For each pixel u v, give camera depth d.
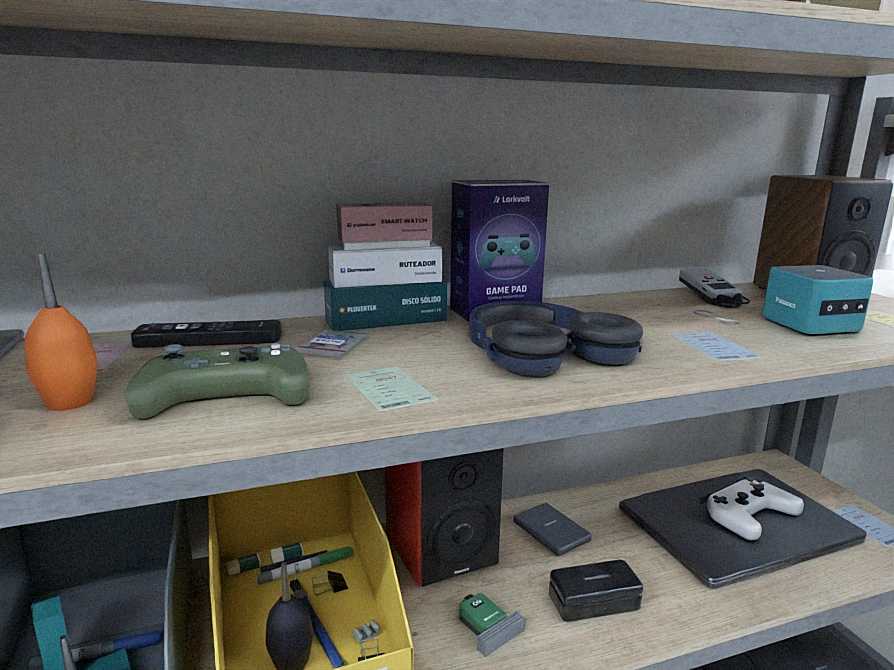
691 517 0.994
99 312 0.810
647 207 1.042
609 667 0.731
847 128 1.059
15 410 0.553
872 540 0.973
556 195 0.979
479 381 0.635
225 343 0.733
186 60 0.718
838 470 1.424
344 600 0.825
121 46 0.693
